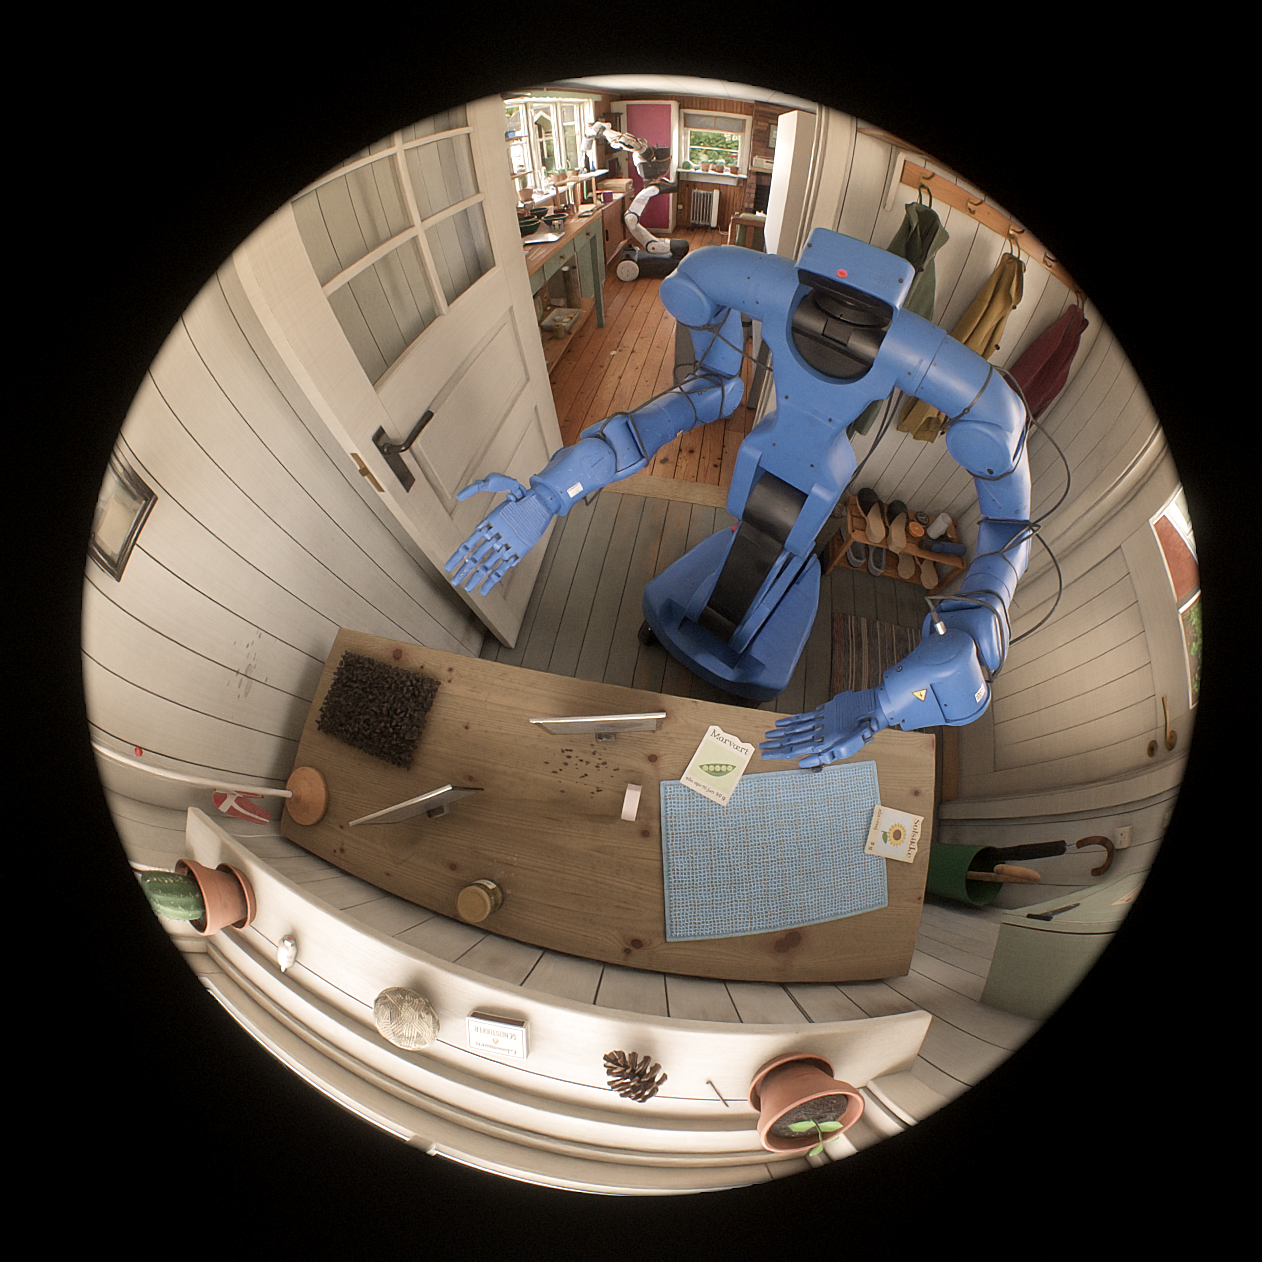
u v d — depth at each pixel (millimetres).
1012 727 1138
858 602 1691
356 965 258
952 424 392
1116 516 685
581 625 1661
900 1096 159
